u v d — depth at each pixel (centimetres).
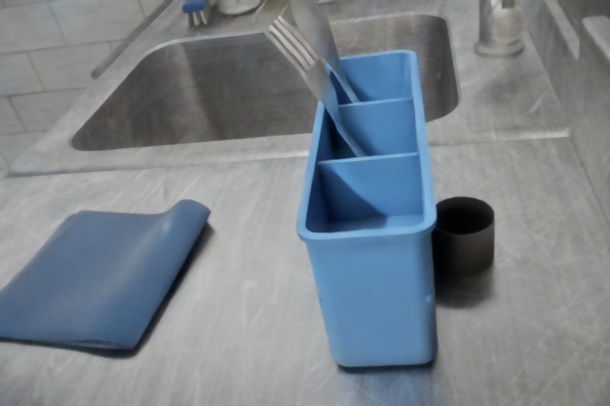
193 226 44.0
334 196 34.2
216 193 50.0
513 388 30.3
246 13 92.5
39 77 134.3
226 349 35.6
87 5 122.4
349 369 32.9
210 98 89.9
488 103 55.1
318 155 33.7
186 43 85.5
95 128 69.5
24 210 52.9
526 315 34.0
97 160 58.6
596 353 31.2
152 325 38.3
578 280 35.5
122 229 46.5
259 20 88.6
